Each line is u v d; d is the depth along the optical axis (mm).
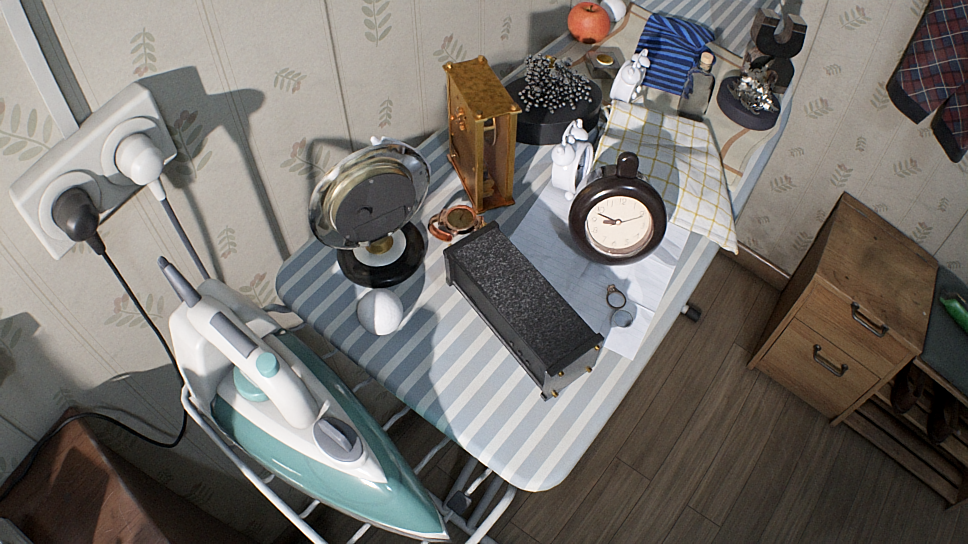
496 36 860
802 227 1416
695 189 639
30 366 472
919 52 804
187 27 446
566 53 812
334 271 610
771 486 1290
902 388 1114
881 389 1175
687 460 1345
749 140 716
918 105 872
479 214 647
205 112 520
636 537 1249
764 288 1610
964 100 772
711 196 635
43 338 475
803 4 1006
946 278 1080
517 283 535
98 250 422
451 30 764
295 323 848
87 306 510
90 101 404
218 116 537
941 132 859
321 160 706
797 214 1402
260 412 461
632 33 850
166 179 524
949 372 952
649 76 783
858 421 1307
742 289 1609
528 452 504
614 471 1340
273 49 545
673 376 1470
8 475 490
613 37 841
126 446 656
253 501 1020
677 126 705
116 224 497
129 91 421
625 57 811
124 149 414
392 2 642
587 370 537
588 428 514
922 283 1079
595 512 1288
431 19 717
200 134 530
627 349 555
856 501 1239
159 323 614
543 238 628
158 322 612
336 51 619
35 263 431
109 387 587
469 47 821
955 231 1040
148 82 446
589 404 526
